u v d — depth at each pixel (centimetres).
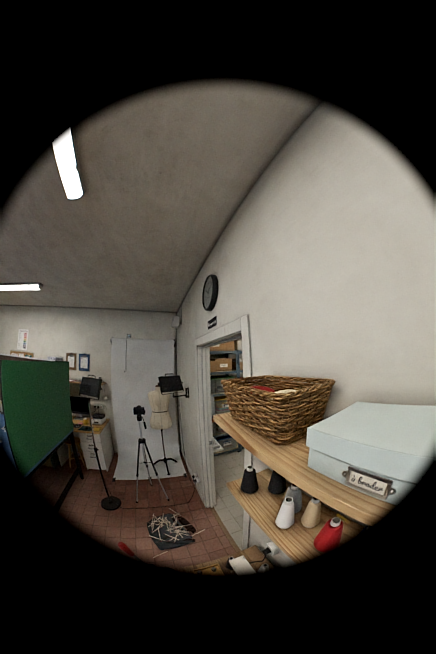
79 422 195.8
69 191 51.2
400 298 22.6
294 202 50.0
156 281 197.0
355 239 31.3
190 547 69.5
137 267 160.2
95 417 211.7
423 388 16.4
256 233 75.3
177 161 58.9
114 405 244.8
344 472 13.7
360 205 27.7
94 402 240.9
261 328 70.6
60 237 89.8
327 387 33.3
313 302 45.8
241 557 19.6
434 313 15.7
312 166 38.5
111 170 54.4
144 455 154.3
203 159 59.3
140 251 134.2
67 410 149.0
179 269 173.5
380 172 19.2
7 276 104.8
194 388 177.1
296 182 47.3
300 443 28.3
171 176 67.7
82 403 219.7
